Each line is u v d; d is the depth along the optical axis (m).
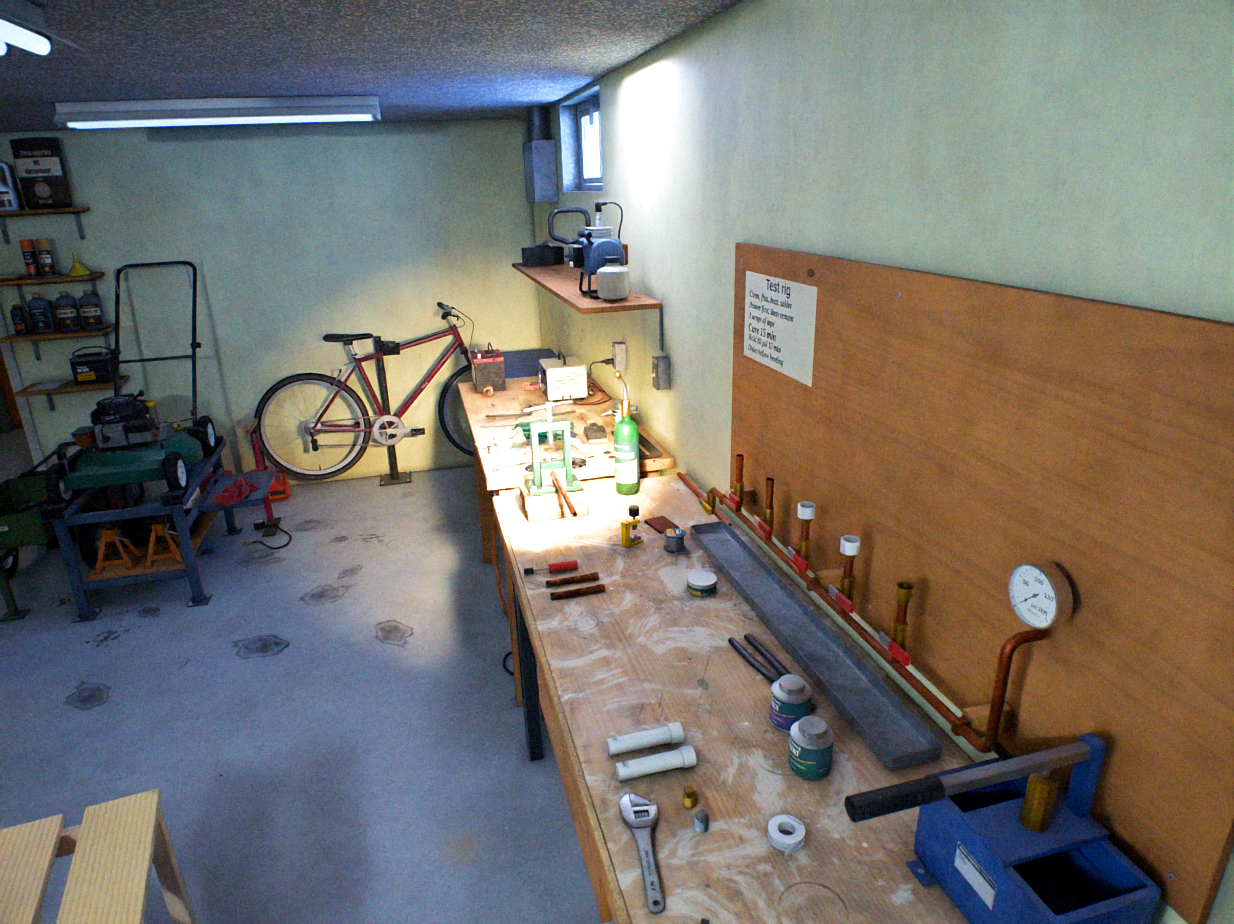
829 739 1.191
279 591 3.643
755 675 1.463
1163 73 0.796
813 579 1.495
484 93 3.293
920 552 1.280
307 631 3.303
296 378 4.427
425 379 4.625
